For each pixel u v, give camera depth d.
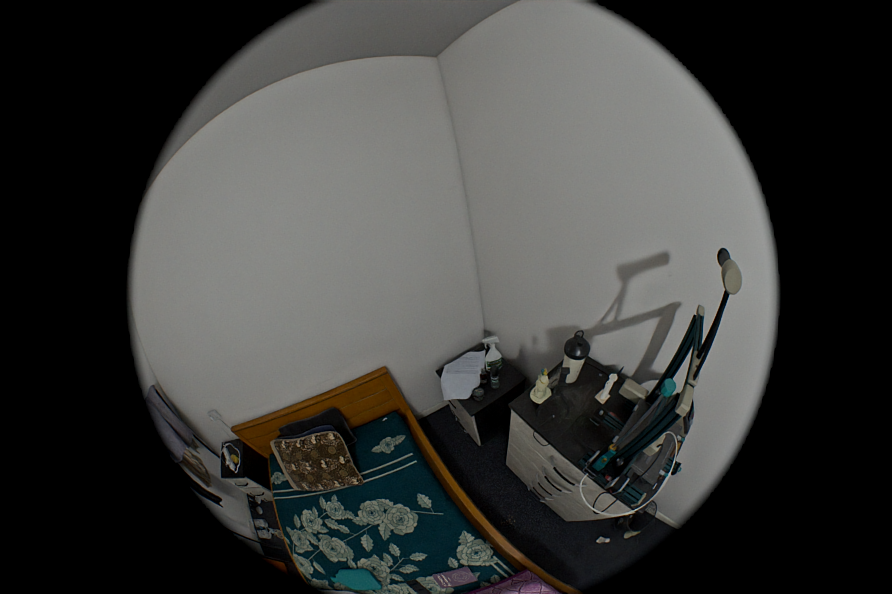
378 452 1.095
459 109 0.853
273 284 0.818
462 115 0.864
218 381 0.678
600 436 0.488
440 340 1.500
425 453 1.226
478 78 0.628
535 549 0.507
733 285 0.090
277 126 0.518
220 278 0.614
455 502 0.870
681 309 0.384
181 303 0.435
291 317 0.923
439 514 0.702
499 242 1.116
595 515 0.370
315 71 0.443
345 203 0.889
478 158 0.949
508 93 0.580
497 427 1.368
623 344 0.642
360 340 1.189
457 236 1.273
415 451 1.111
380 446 1.137
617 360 0.683
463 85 0.722
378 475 0.938
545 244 0.849
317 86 0.512
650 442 0.208
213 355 0.644
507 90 0.572
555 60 0.323
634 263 0.517
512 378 1.247
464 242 1.313
